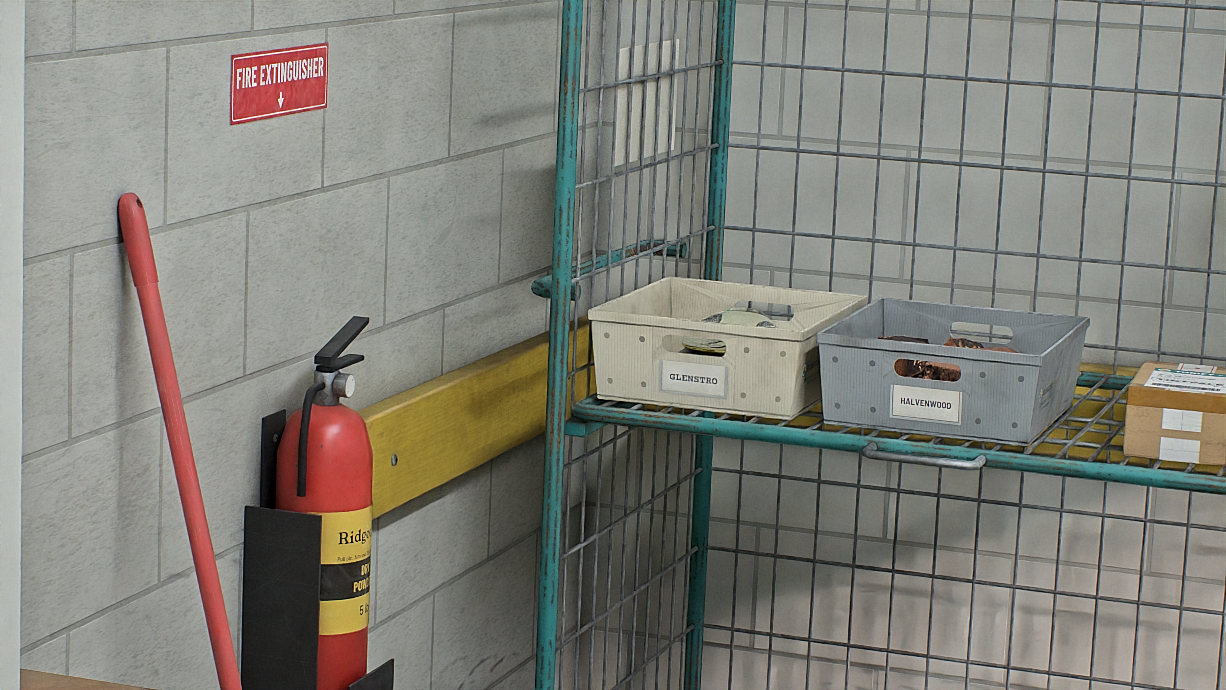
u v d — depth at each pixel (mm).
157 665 3252
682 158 4167
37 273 2914
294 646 3430
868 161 4352
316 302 3559
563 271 3719
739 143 4416
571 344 4361
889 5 4220
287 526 3408
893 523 4428
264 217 3397
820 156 4376
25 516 2941
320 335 3580
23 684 2497
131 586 3174
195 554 3088
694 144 4221
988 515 4376
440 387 3884
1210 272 4121
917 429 3660
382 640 3869
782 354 3695
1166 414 3564
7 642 962
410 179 3800
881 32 4315
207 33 3212
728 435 3698
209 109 3236
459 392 3945
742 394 3728
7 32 923
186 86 3178
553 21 4250
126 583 3162
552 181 4314
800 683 4519
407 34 3743
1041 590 4276
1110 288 4260
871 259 4285
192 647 3331
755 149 4409
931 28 4289
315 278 3549
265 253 3409
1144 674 4333
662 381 3762
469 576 4153
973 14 4265
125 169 3066
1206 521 4266
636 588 4163
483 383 4028
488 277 4104
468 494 4116
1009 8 4245
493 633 4270
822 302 4003
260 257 3397
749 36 4384
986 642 4408
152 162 3121
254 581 3435
